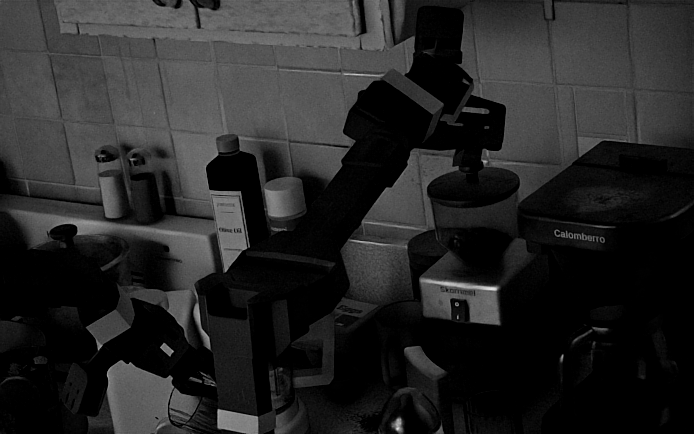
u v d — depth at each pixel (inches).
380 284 98.00
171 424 82.03
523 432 83.20
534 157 89.87
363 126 62.31
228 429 56.43
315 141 97.66
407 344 87.42
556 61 86.97
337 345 90.46
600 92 86.26
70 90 107.03
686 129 84.37
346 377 90.24
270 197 96.22
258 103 98.94
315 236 58.17
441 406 79.20
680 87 83.68
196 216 105.08
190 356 71.06
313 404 88.81
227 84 99.70
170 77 101.97
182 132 103.19
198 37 83.74
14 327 97.69
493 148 68.90
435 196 83.36
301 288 55.24
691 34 82.32
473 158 69.74
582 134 87.87
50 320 98.60
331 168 97.76
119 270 99.42
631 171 78.70
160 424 82.17
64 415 86.96
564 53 86.54
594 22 84.96
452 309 84.15
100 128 106.81
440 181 85.00
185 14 82.56
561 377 75.94
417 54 68.20
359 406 87.93
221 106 100.69
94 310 70.45
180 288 104.07
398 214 96.33
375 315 88.74
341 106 95.68
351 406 88.05
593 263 74.53
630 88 85.29
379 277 97.85
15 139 111.55
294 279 56.46
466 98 66.19
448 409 79.51
